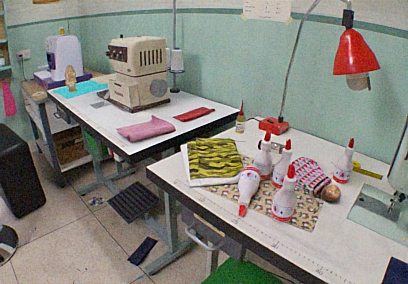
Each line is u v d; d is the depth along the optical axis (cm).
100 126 93.8
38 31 188.2
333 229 49.5
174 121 99.1
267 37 93.3
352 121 79.9
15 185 134.0
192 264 124.7
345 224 50.5
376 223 49.3
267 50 95.2
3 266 107.7
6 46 171.7
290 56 89.3
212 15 108.0
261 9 90.7
